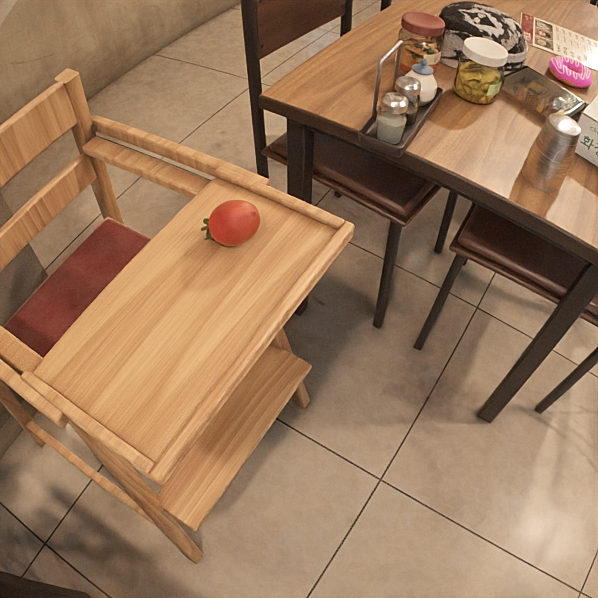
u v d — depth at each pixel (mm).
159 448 552
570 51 991
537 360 1049
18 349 622
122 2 1765
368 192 1091
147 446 553
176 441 543
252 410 1039
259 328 605
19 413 1116
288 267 654
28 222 774
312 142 967
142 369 592
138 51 2042
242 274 649
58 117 700
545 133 685
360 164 1126
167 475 542
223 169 716
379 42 943
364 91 855
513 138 813
